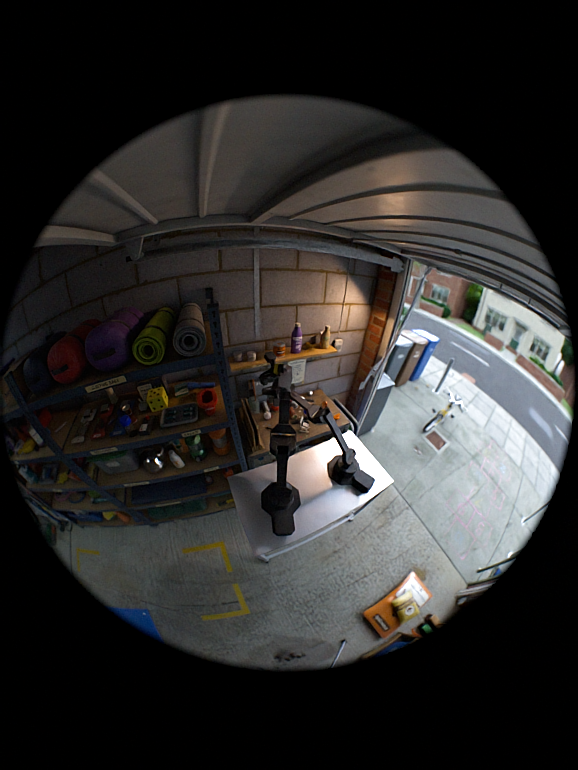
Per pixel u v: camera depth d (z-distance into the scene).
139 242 0.442
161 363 0.589
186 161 0.134
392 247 0.829
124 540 1.008
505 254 0.204
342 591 0.920
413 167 0.092
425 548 1.100
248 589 0.938
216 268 0.840
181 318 0.648
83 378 0.492
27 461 0.349
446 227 0.290
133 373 0.549
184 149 0.101
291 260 0.966
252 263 0.898
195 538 1.251
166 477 0.919
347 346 1.539
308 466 1.049
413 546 1.153
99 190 0.097
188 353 0.609
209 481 1.272
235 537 1.323
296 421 1.350
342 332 1.430
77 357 0.439
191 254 0.745
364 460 1.078
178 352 0.593
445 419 2.573
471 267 0.521
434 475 1.780
